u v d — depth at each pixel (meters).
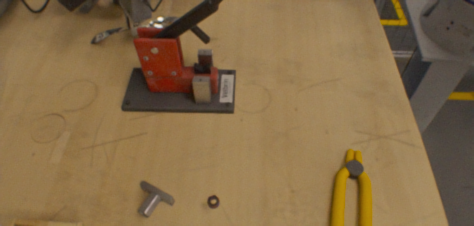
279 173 0.478
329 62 0.610
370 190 0.447
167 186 0.467
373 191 0.461
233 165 0.486
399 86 0.575
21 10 0.714
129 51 0.631
